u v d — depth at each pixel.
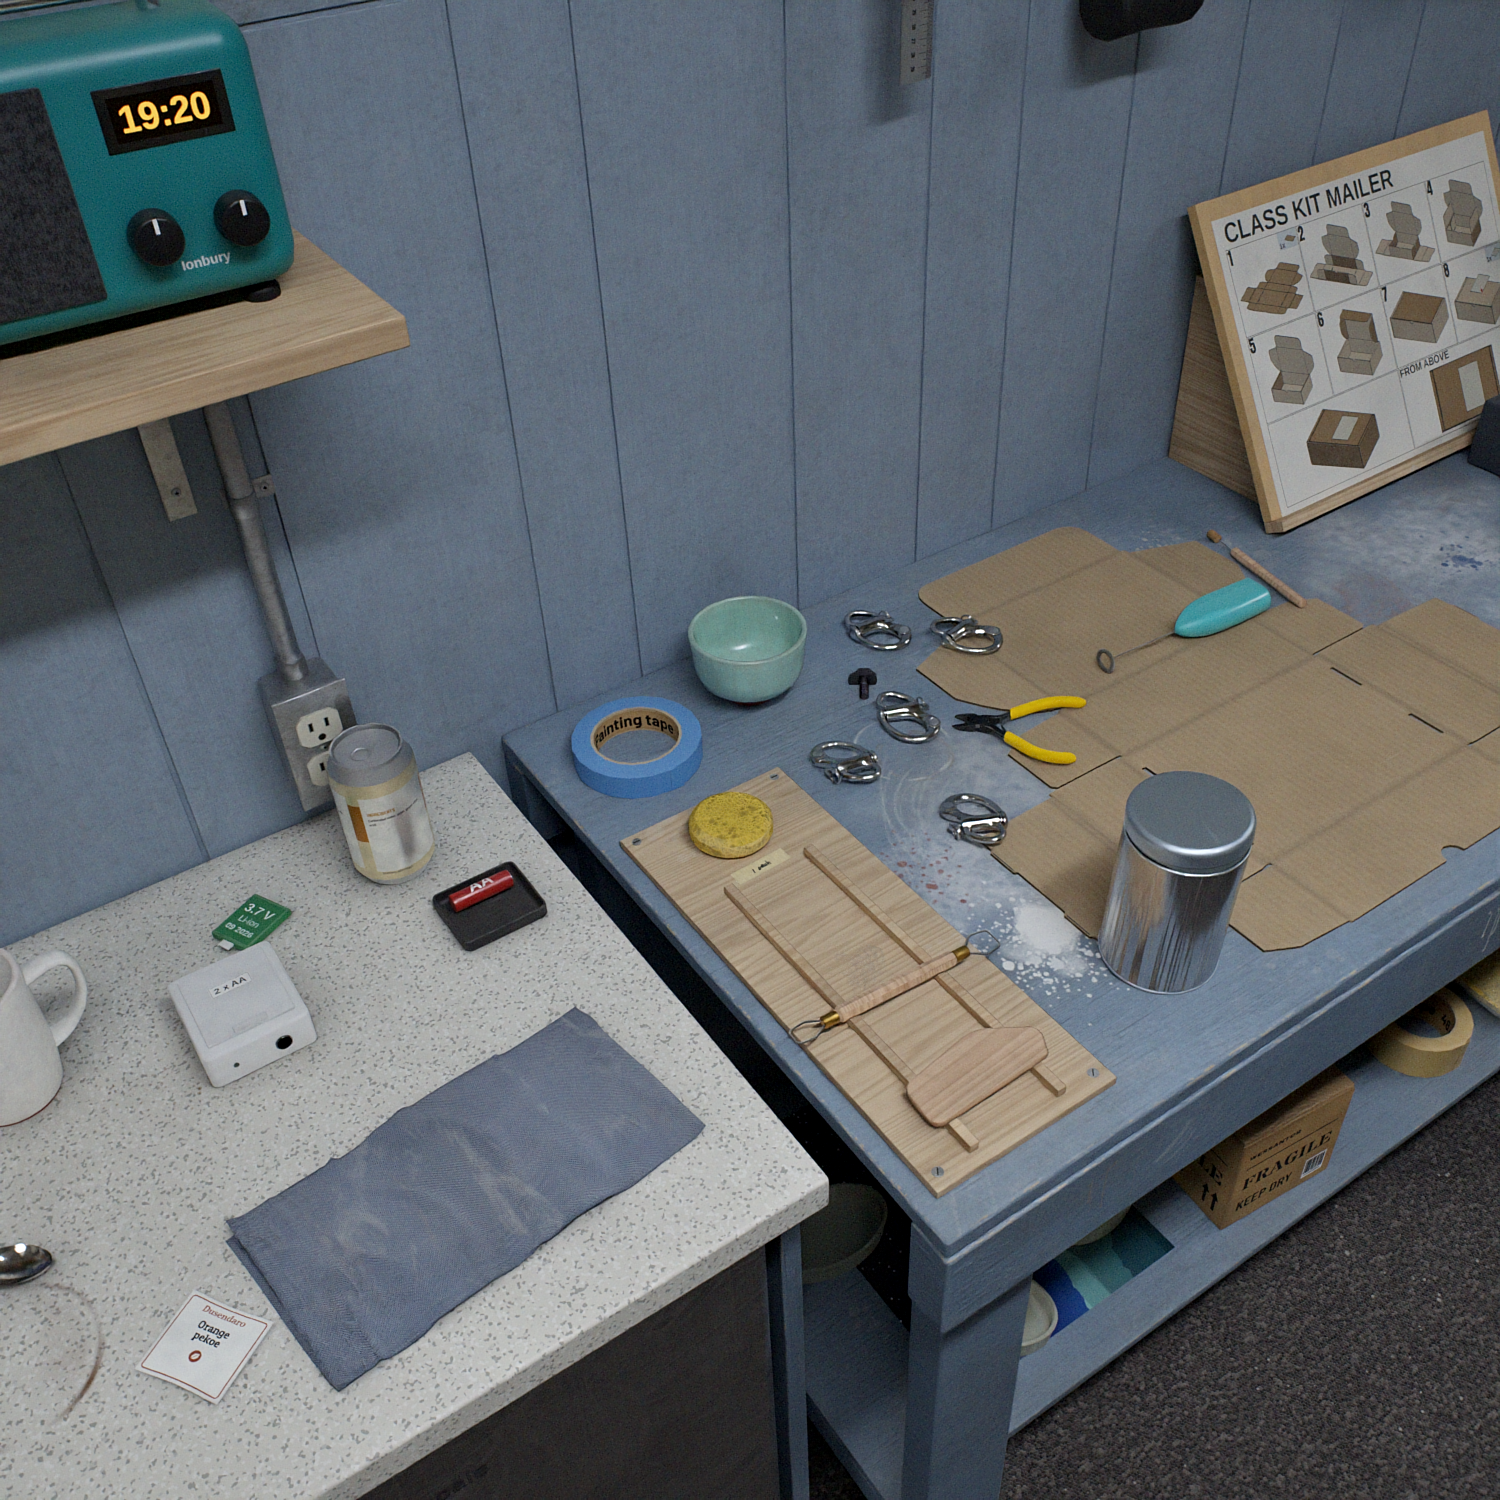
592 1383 0.959
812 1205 0.952
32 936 1.143
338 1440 0.829
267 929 1.129
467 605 1.219
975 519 1.521
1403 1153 1.982
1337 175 1.511
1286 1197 1.577
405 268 1.038
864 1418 1.413
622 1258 0.909
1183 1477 1.669
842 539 1.426
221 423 0.994
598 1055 1.024
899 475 1.424
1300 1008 1.038
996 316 1.387
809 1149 1.647
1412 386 1.580
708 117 1.110
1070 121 1.313
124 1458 0.826
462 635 1.232
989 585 1.456
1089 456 1.574
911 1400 1.187
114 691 1.081
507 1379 0.855
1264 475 1.490
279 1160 0.974
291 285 0.881
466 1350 0.867
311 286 0.878
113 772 1.115
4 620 1.008
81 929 1.146
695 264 1.171
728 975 1.082
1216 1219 1.546
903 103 1.202
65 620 1.033
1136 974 1.048
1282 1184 1.559
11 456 0.759
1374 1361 1.764
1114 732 1.274
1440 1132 2.005
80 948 1.131
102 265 0.795
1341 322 1.526
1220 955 1.078
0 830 1.088
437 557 1.178
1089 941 1.094
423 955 1.110
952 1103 0.961
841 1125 0.980
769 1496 1.221
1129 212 1.414
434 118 0.995
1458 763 1.224
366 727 1.133
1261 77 1.419
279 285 0.870
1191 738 1.263
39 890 1.132
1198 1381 1.754
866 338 1.311
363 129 0.973
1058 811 1.200
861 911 1.116
